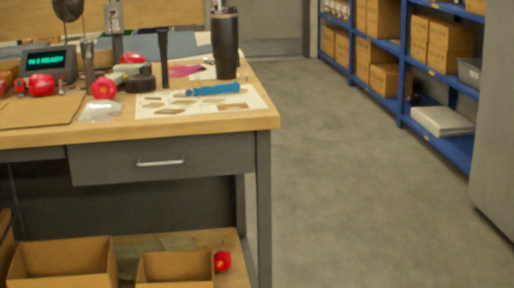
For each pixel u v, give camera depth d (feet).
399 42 13.553
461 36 10.245
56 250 6.084
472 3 9.041
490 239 7.967
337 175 10.479
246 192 9.880
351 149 11.729
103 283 5.452
